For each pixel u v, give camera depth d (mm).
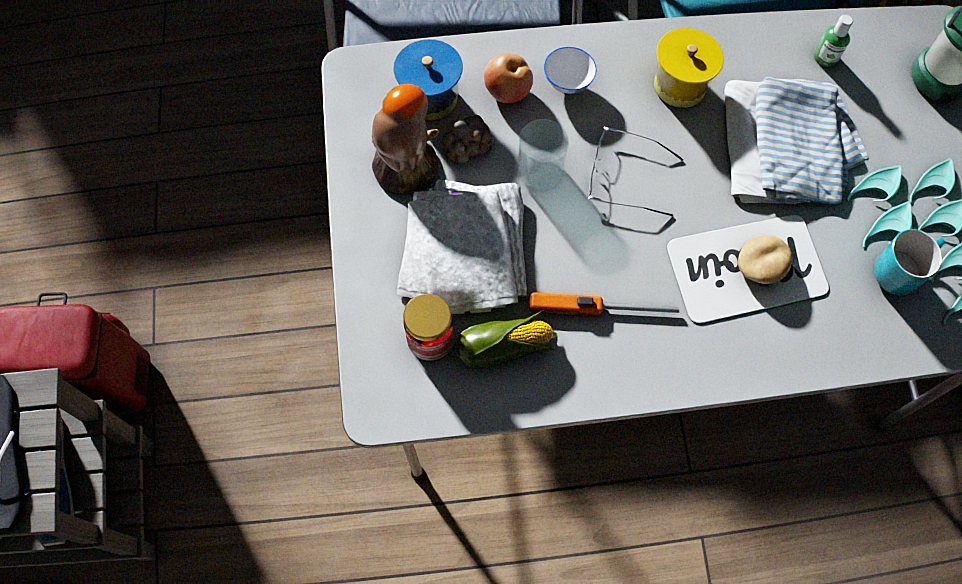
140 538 1821
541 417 1323
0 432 1459
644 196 1452
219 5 2453
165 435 2021
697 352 1358
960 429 2021
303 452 2009
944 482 1977
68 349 1735
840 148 1453
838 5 1889
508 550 1933
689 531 1946
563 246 1420
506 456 2007
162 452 2007
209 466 1996
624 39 1562
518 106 1512
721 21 1579
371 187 1457
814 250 1414
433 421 1321
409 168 1371
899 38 1572
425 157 1431
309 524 1952
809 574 1908
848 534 1938
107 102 2342
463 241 1359
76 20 2444
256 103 2335
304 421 2034
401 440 1311
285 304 2135
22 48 2412
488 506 1967
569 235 1427
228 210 2223
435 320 1262
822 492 1973
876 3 2465
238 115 2322
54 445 1467
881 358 1354
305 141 2293
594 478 1989
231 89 2351
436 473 1993
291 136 2298
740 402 1333
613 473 1992
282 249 2185
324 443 2017
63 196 2241
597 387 1339
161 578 1906
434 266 1350
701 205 1446
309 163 2270
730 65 1544
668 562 1922
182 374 2073
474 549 1934
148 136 2302
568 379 1344
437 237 1363
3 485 1427
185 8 2451
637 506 1966
